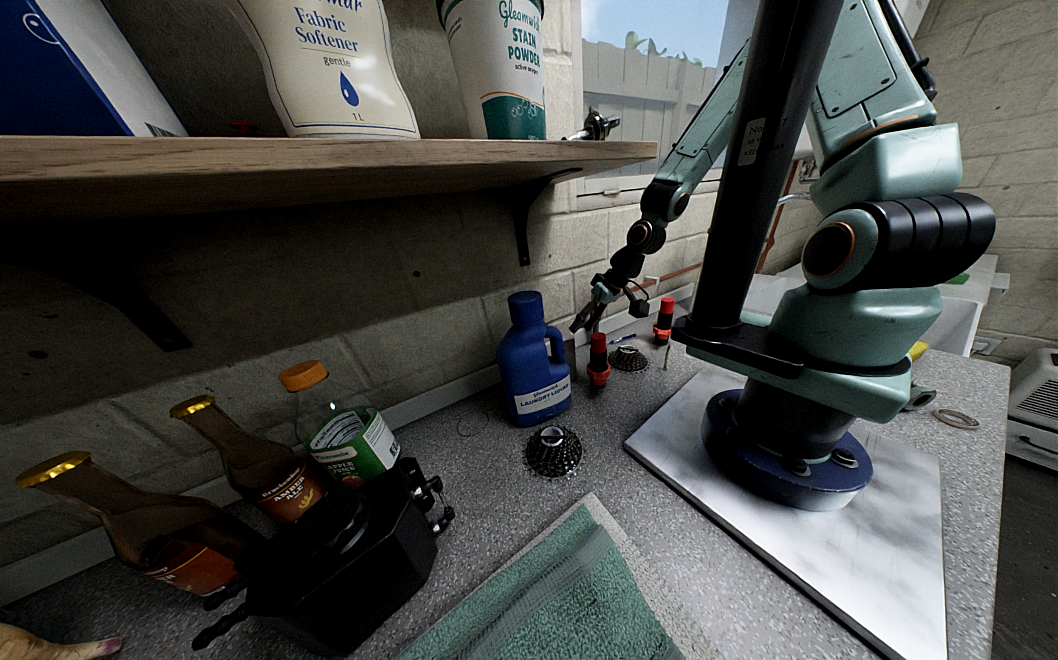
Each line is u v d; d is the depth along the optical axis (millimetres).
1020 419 1037
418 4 311
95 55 157
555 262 568
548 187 492
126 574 322
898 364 226
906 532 258
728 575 257
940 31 1028
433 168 202
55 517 311
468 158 204
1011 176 1007
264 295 336
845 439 309
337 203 340
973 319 665
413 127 237
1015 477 1038
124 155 125
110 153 123
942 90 1064
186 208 237
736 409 350
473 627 224
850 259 202
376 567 224
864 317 206
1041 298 1036
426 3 314
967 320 706
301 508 334
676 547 282
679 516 308
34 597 311
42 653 209
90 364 282
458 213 424
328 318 383
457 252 447
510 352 384
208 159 139
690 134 316
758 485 300
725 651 215
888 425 383
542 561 262
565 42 413
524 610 218
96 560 335
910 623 207
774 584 247
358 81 201
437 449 441
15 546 303
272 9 168
